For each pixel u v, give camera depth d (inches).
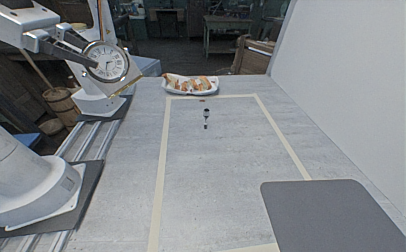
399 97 14.87
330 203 15.53
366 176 18.06
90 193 15.67
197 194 15.93
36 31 8.05
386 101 15.86
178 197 15.65
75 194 14.39
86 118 22.64
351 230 13.83
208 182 16.94
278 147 20.98
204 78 29.39
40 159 12.29
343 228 13.93
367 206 15.43
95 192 15.75
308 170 18.46
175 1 155.84
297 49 27.94
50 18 9.17
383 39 15.81
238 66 48.88
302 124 24.70
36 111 62.78
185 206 15.03
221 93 31.02
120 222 13.86
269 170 18.29
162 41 163.64
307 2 25.12
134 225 13.73
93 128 21.51
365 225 14.17
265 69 42.85
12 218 11.63
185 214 14.51
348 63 19.34
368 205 15.50
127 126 23.09
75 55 9.10
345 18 19.39
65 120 54.77
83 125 22.50
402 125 14.77
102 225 13.65
